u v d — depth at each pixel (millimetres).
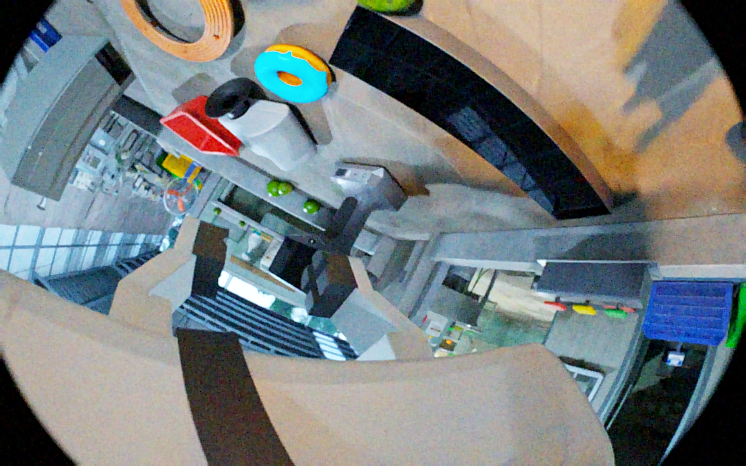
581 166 221
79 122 374
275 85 316
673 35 59
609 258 277
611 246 281
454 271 2678
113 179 2836
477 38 177
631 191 221
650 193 199
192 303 8541
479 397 55
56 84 271
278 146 437
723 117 66
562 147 211
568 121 206
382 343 73
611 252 278
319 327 26987
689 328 614
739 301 382
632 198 229
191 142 693
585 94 165
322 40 250
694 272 149
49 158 321
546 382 70
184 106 512
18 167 233
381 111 345
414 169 460
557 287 317
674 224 189
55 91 268
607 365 2023
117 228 5709
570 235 362
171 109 661
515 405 56
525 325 7946
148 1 203
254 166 890
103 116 458
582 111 184
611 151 199
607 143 194
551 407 59
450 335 7630
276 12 219
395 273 894
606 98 152
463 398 53
